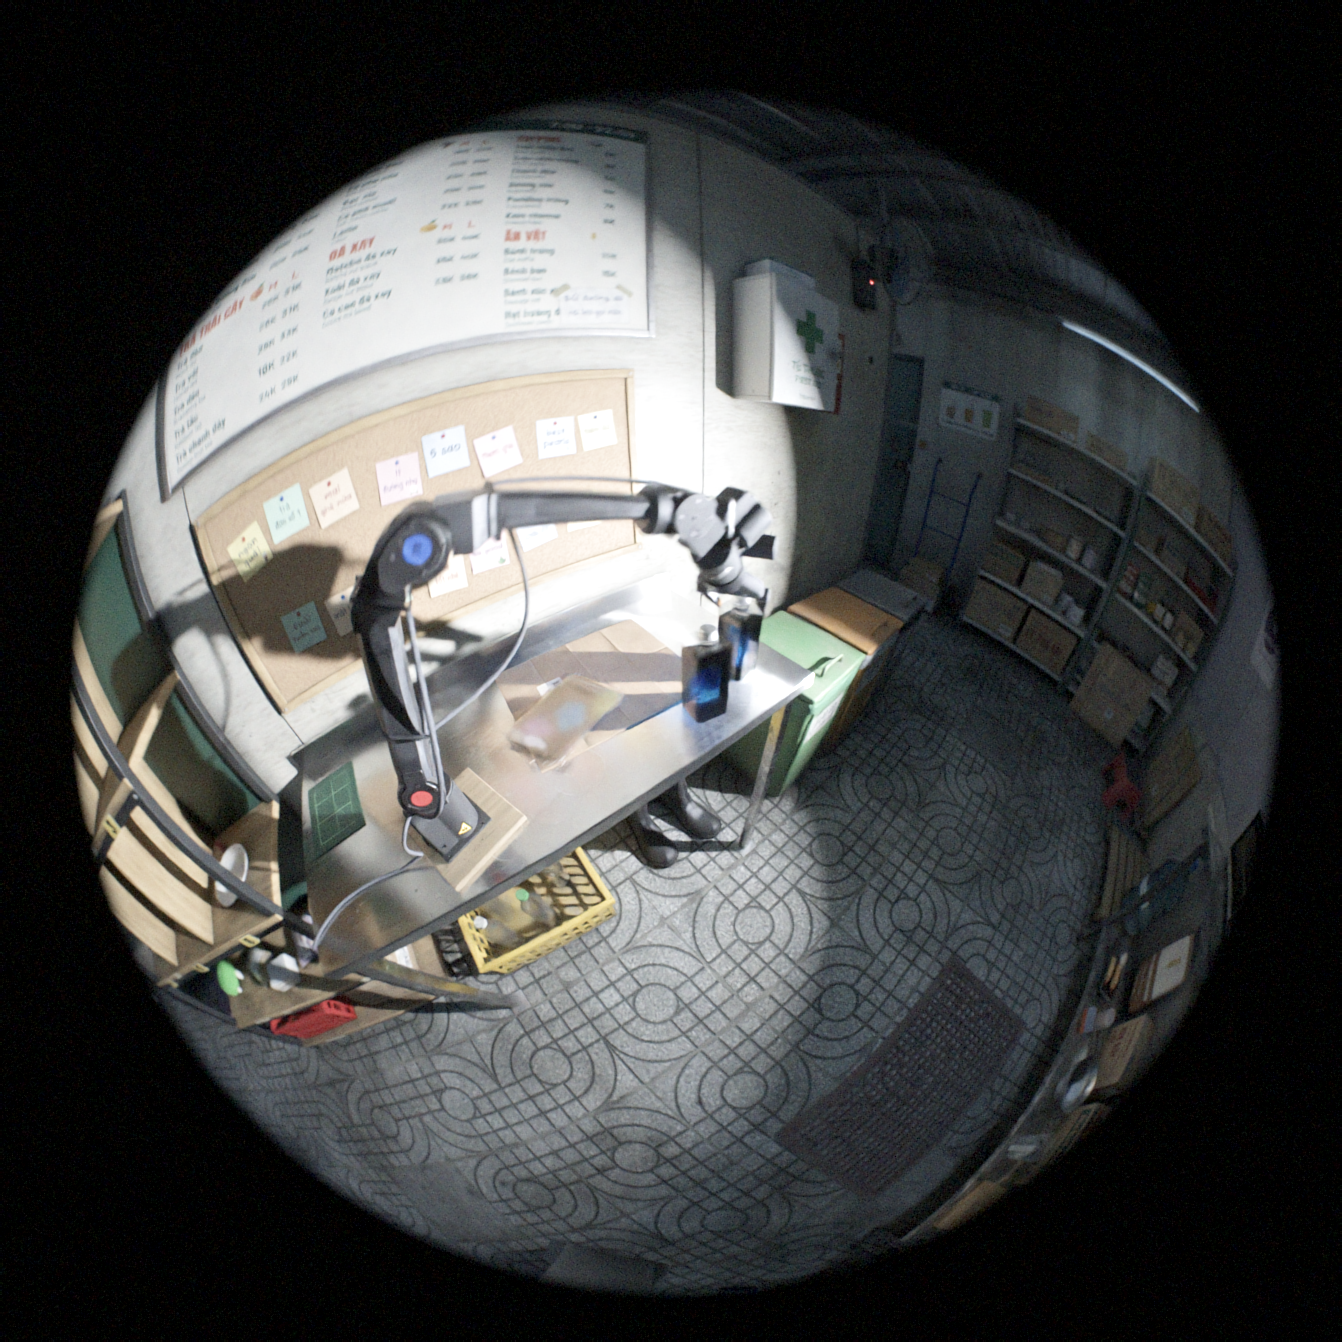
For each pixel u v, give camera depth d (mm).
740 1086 646
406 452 421
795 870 1184
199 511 172
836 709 1262
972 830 1202
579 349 496
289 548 351
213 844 320
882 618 1302
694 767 587
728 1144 487
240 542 268
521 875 440
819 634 1211
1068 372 786
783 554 1266
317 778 512
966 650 2153
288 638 414
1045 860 1006
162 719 192
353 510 407
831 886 1125
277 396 189
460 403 431
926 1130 358
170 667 193
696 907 1104
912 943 920
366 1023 569
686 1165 429
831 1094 578
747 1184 351
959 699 1791
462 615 654
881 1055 643
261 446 222
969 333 1236
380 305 213
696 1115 576
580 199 224
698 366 658
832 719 1304
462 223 167
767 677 716
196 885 199
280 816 487
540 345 450
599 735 608
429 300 264
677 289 493
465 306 312
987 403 1528
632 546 836
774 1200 278
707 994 884
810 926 1027
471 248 224
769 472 998
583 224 281
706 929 1046
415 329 289
